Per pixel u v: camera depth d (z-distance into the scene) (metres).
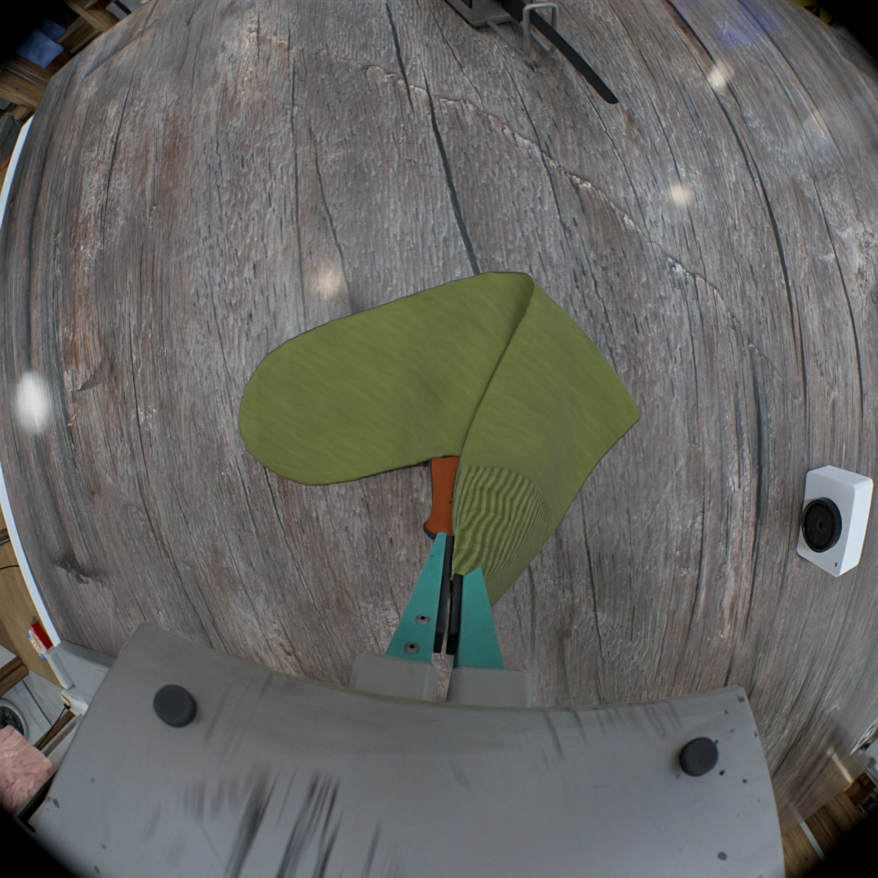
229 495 0.166
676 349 0.150
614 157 0.139
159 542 0.172
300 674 0.179
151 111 0.138
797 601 0.165
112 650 0.189
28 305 0.157
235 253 0.151
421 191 0.145
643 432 0.155
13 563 1.074
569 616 0.168
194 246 0.151
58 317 0.157
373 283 0.151
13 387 0.165
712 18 0.110
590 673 0.173
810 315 0.142
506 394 0.127
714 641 0.169
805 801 0.225
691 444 0.155
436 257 0.149
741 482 0.157
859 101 0.099
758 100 0.123
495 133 0.140
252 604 0.174
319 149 0.143
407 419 0.149
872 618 0.167
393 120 0.140
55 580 0.184
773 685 0.175
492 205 0.145
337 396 0.156
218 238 0.150
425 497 0.162
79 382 0.162
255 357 0.157
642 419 0.155
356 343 0.152
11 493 0.177
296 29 0.130
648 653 0.171
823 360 0.145
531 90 0.135
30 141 0.135
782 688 0.176
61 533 0.177
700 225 0.141
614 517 0.161
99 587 0.181
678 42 0.121
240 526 0.168
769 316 0.145
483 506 0.108
